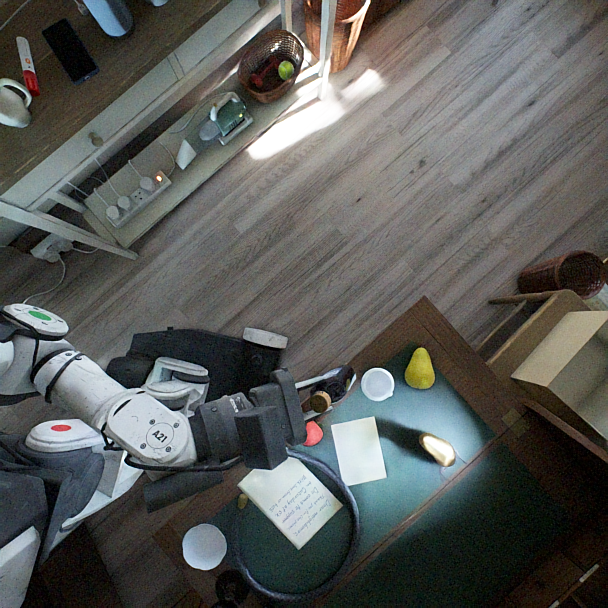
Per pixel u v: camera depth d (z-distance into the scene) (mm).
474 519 762
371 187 1573
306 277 1558
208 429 426
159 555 1513
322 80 1454
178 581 1509
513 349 1089
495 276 1556
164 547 762
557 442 768
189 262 1562
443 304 1552
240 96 1417
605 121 1582
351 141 1581
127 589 1508
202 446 428
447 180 1573
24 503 385
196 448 425
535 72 1591
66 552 1348
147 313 1554
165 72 870
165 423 406
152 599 1507
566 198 1569
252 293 1556
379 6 1515
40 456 514
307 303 1554
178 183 1411
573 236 1562
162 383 933
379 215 1568
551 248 1560
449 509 763
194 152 1338
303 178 1575
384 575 758
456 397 772
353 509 748
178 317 1553
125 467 720
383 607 755
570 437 694
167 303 1555
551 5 1603
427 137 1581
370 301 1553
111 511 1521
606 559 678
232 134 1396
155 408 415
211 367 1375
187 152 1329
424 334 778
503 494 764
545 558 759
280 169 1577
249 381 1351
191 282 1559
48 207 1413
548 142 1579
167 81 895
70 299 1557
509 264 1558
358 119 1585
